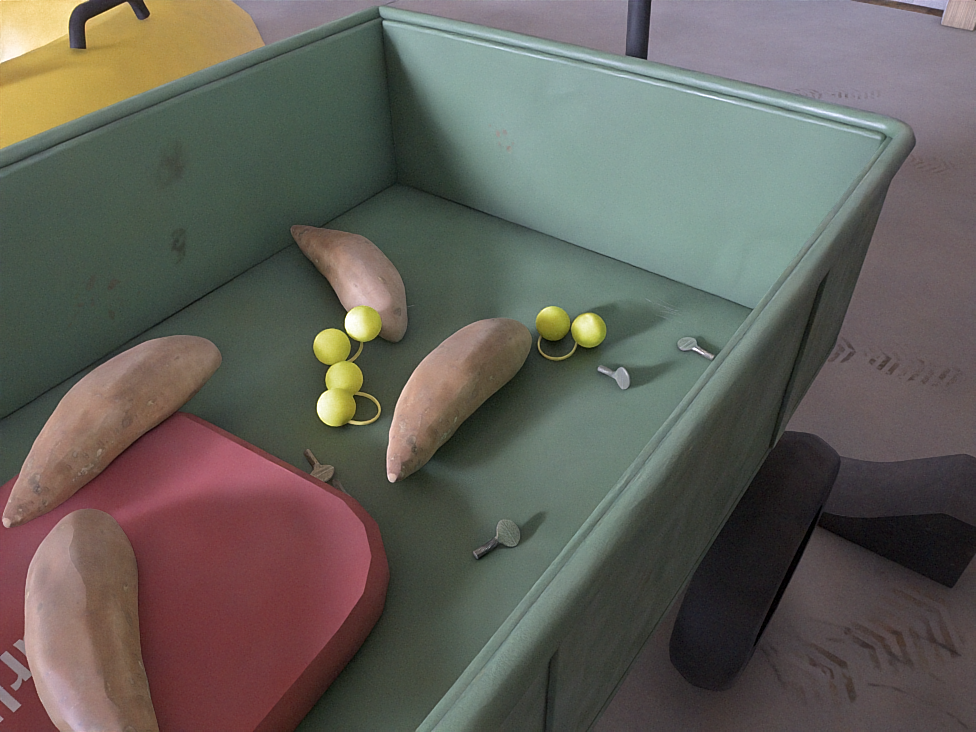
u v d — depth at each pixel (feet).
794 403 1.931
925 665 2.384
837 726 2.251
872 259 4.136
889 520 2.589
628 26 2.281
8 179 1.773
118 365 1.720
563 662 0.950
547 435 1.909
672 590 1.501
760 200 2.065
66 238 1.949
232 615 1.430
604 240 2.472
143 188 2.074
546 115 2.341
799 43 6.806
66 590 1.272
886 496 2.677
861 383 3.390
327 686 1.403
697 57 6.553
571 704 1.089
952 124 5.458
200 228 2.280
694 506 1.336
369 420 1.941
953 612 2.521
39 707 1.295
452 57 2.437
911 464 2.749
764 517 1.891
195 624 1.416
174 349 1.792
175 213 2.188
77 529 1.382
